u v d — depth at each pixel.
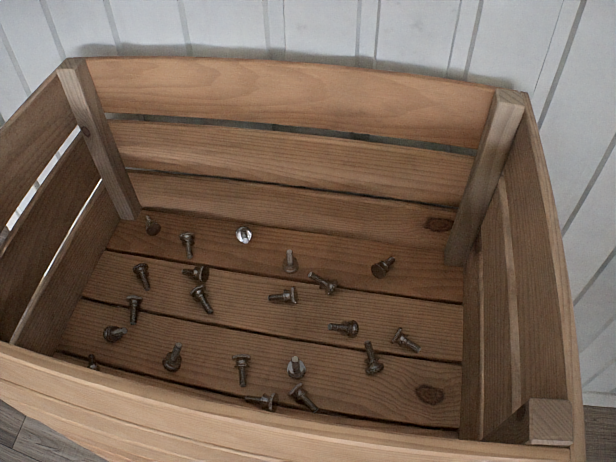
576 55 0.350
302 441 0.210
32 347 0.423
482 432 0.352
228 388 0.445
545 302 0.265
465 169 0.446
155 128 0.475
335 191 0.554
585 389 0.854
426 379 0.450
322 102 0.415
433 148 0.480
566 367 0.219
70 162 0.456
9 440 0.845
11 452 0.829
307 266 0.536
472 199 0.443
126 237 0.563
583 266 0.562
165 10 0.399
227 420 0.206
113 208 0.561
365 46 0.403
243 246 0.554
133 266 0.536
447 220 0.509
